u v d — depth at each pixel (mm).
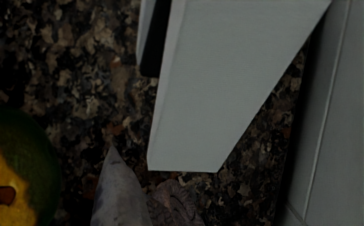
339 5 610
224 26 95
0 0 515
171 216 538
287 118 606
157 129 111
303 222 639
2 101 533
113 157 544
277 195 623
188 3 91
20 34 525
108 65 550
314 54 643
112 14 540
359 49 576
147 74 126
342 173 583
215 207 608
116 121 563
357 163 564
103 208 517
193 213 586
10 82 531
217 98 107
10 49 525
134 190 518
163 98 106
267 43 99
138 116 567
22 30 524
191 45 97
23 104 538
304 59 597
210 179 600
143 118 569
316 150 626
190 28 94
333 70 610
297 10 95
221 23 95
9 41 524
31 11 523
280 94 598
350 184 571
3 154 475
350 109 580
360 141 563
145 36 123
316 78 636
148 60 124
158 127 111
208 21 94
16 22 522
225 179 604
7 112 493
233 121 113
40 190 489
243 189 611
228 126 114
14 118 491
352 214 565
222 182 604
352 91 580
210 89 105
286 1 93
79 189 568
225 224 615
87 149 562
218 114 111
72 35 536
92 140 561
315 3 94
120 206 503
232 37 97
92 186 571
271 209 624
